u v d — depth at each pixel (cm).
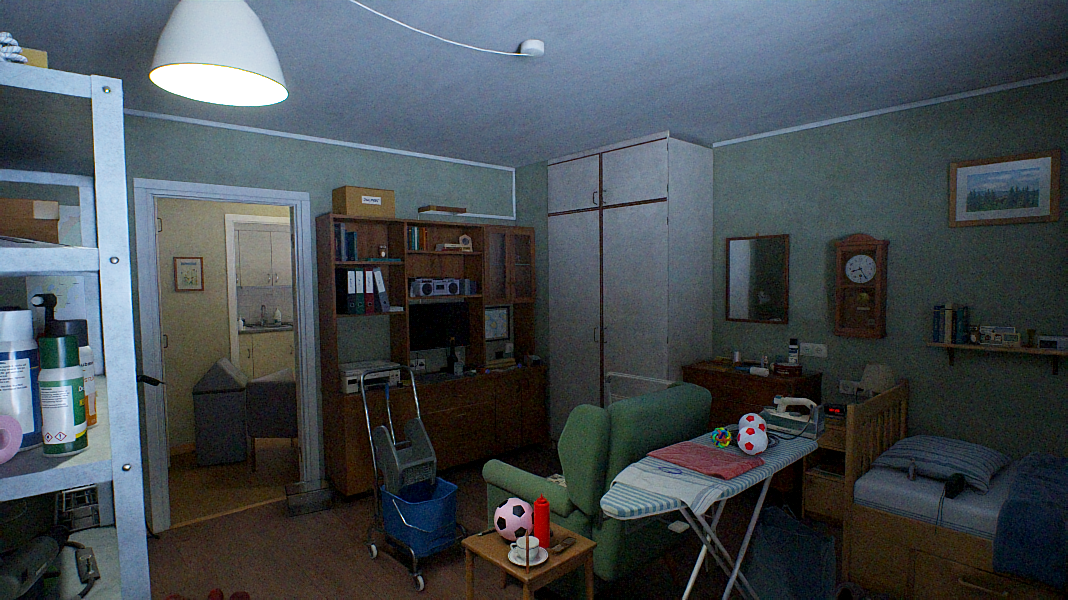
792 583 219.7
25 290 278.0
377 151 405.5
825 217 349.9
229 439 439.1
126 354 76.7
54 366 76.5
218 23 128.1
